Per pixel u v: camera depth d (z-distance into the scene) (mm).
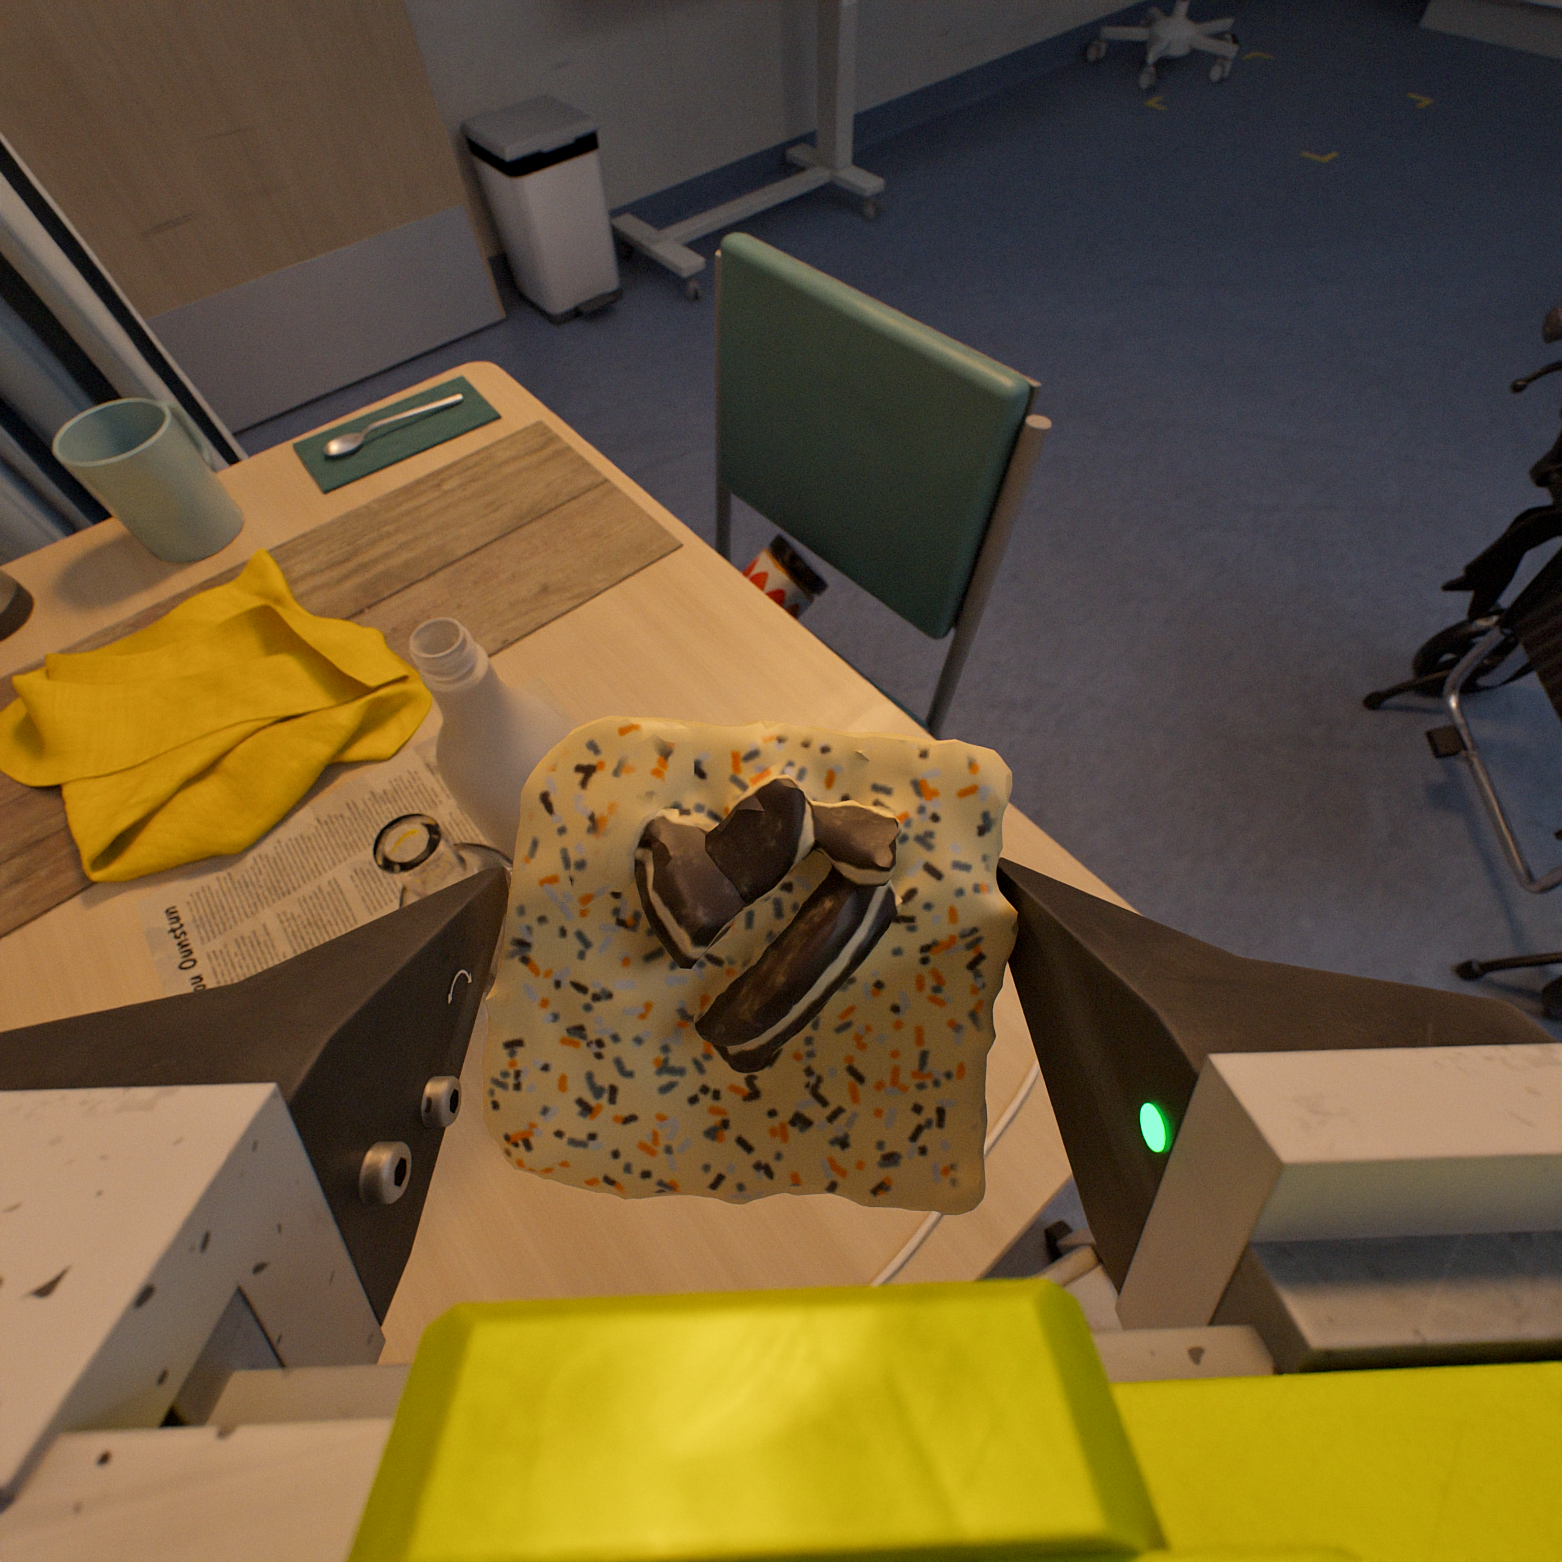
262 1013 78
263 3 1549
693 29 2206
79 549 670
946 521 710
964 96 2941
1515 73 2929
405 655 588
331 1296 73
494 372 791
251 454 1961
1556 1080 66
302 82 1658
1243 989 82
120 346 741
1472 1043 73
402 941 96
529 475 696
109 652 595
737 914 111
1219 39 3085
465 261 2081
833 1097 117
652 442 1927
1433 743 1237
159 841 492
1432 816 1310
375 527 666
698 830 111
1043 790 1364
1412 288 2172
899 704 892
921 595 783
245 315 1853
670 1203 391
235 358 1894
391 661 566
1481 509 1696
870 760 112
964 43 2797
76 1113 63
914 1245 375
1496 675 1315
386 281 1994
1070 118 2860
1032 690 1480
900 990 115
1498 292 2145
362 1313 79
